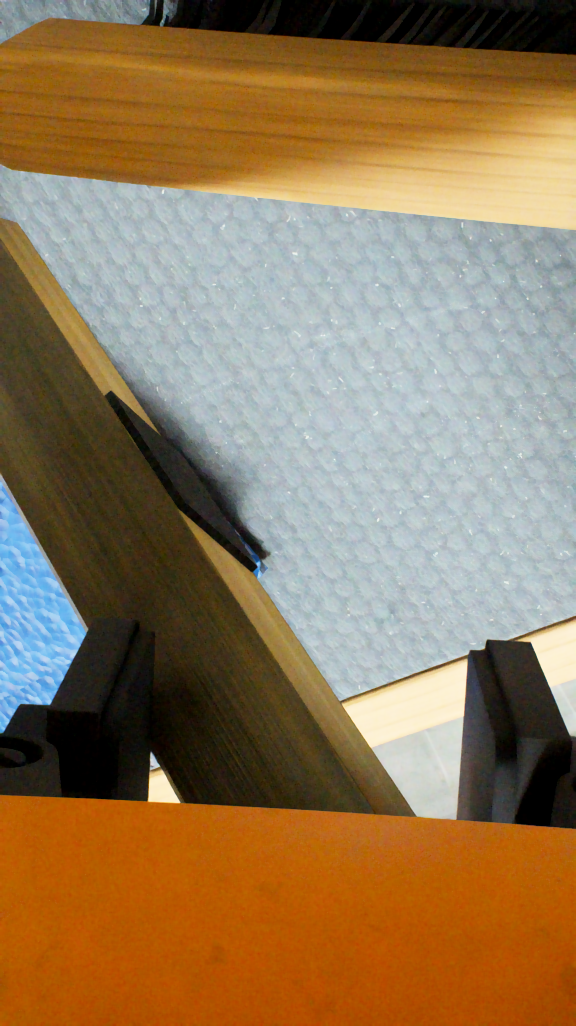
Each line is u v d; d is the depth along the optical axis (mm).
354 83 288
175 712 217
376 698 424
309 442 394
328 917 115
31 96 310
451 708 417
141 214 383
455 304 364
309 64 295
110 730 182
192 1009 101
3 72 311
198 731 214
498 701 194
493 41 318
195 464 410
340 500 399
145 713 210
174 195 378
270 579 417
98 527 238
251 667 215
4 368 261
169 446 259
